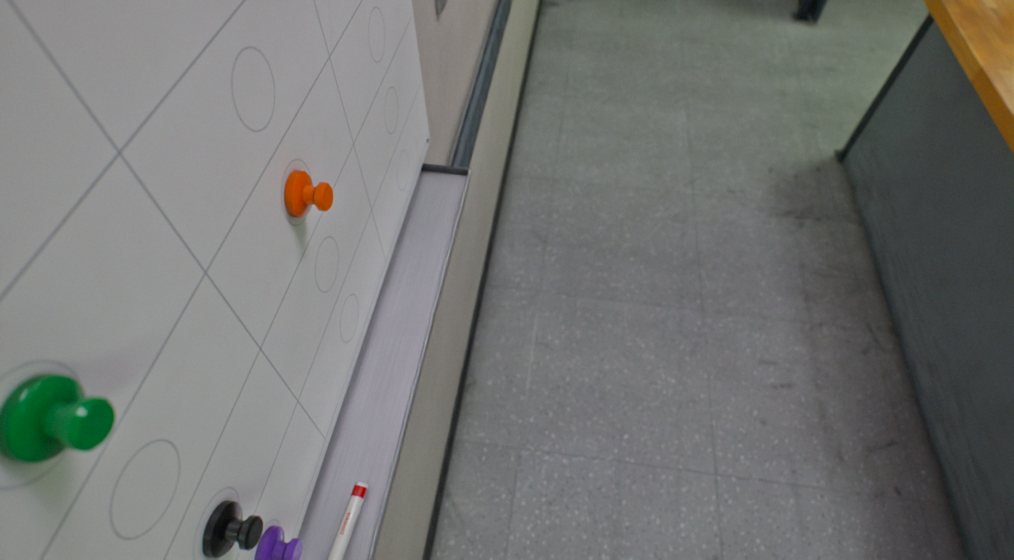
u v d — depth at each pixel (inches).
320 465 25.01
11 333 9.77
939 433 69.15
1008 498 58.20
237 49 15.31
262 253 17.89
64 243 10.61
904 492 66.61
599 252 87.16
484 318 79.52
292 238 19.81
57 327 10.68
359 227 26.43
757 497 65.85
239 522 17.03
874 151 91.06
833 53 121.58
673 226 90.73
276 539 20.44
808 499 65.86
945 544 63.30
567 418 71.03
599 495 65.55
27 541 10.57
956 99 73.12
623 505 64.95
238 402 17.49
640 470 67.38
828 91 113.38
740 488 66.42
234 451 17.60
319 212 21.80
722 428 70.75
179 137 13.43
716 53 120.48
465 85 50.92
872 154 91.55
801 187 96.79
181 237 13.92
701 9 131.14
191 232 14.28
